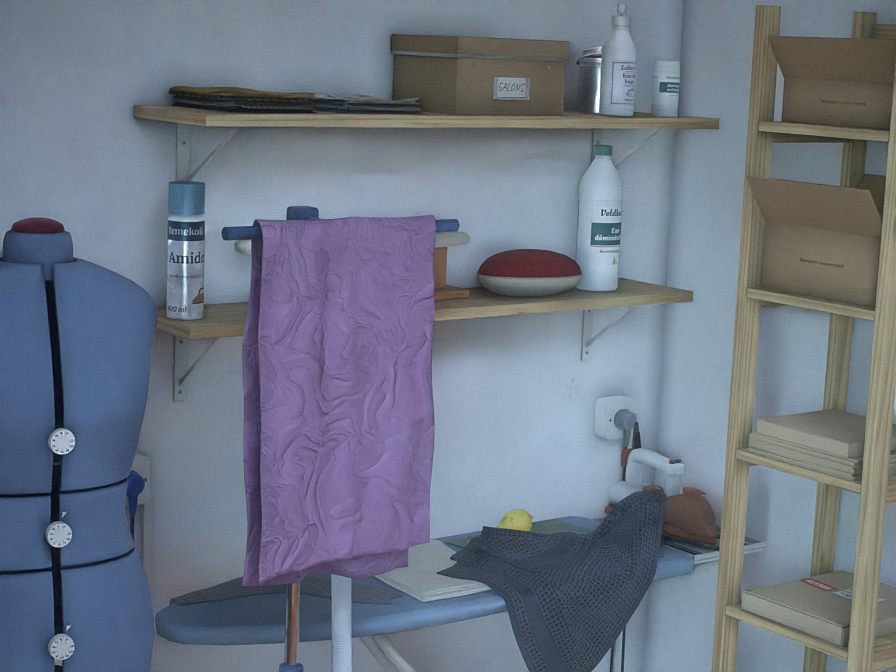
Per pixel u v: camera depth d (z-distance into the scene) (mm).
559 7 3285
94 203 2781
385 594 2861
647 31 3427
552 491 3467
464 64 2921
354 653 3234
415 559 3046
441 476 3292
